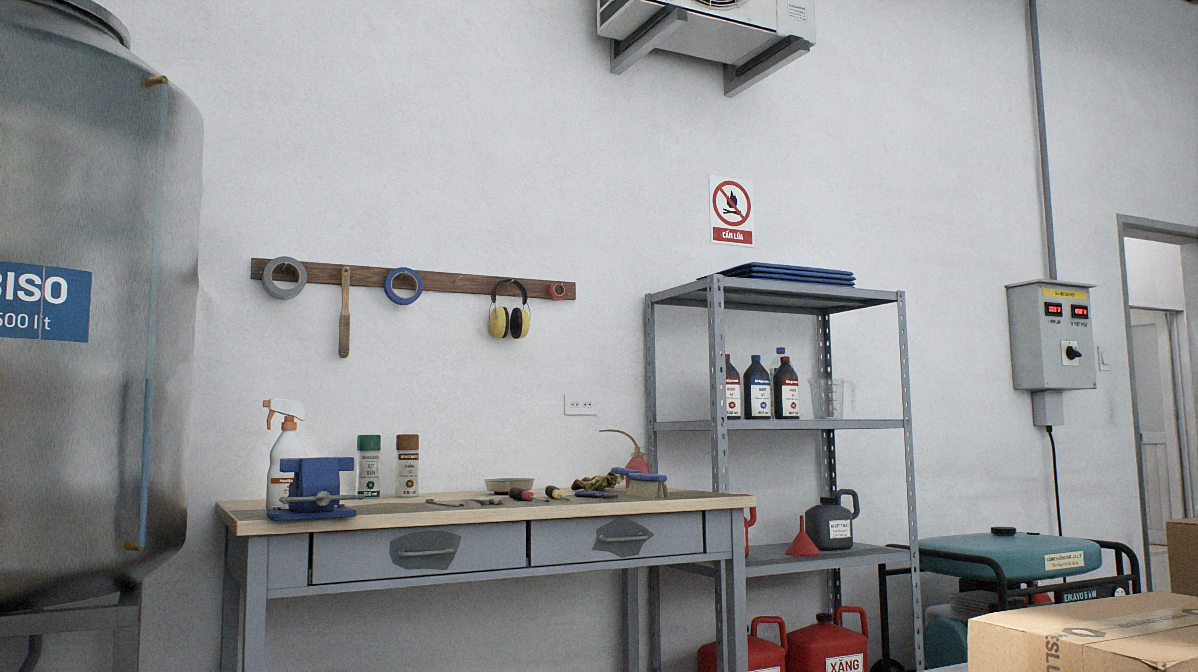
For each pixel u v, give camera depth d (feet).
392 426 8.641
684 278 10.400
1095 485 13.408
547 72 9.870
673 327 10.253
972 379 12.434
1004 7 13.696
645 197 10.278
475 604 8.819
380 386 8.631
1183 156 15.519
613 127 10.185
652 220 10.286
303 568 6.063
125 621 5.178
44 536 4.899
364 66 8.917
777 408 9.581
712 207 10.687
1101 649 2.055
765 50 10.189
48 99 5.109
